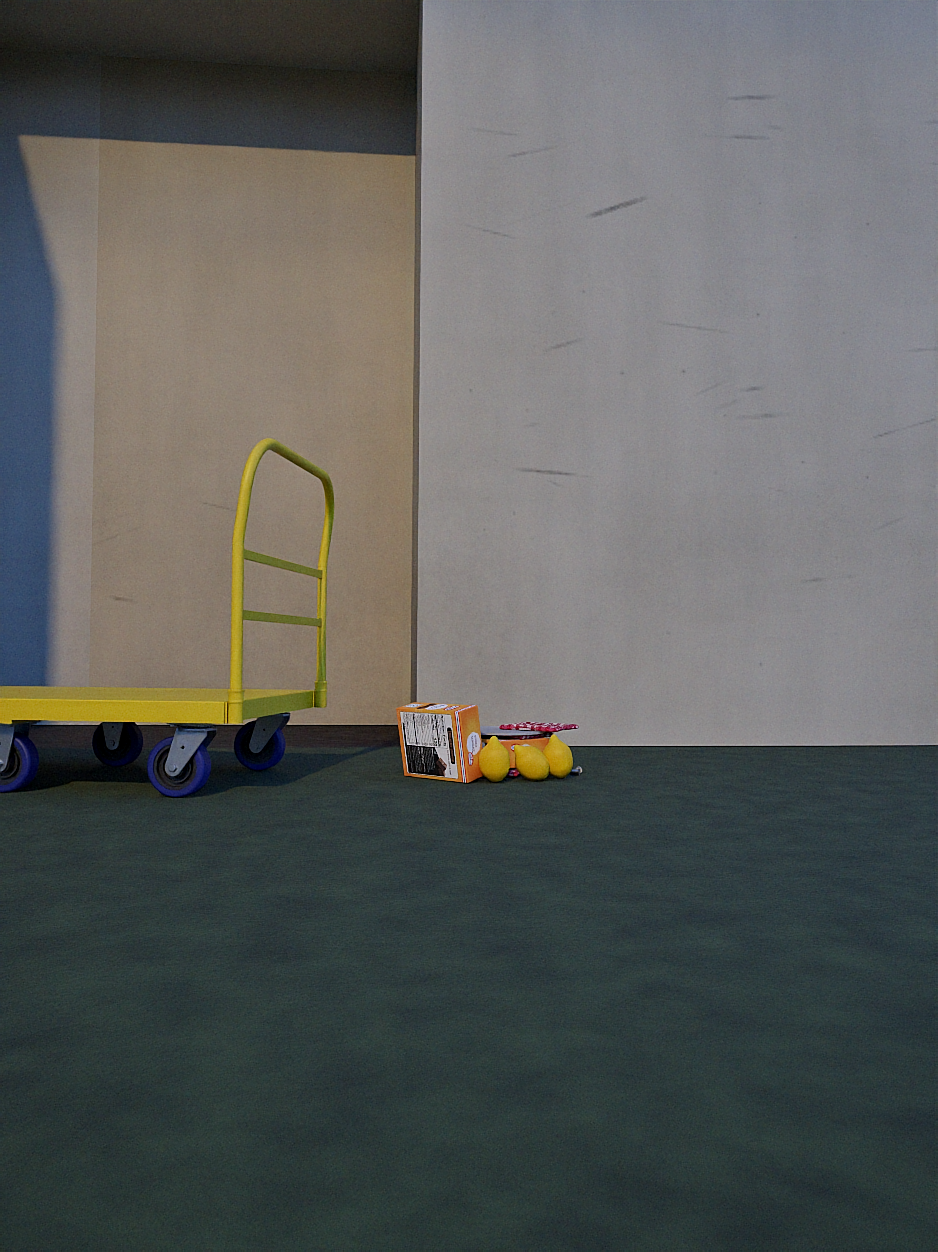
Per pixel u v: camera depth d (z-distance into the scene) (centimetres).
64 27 334.6
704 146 286.6
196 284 351.0
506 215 280.5
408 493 355.7
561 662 278.1
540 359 280.2
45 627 342.6
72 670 342.9
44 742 281.2
